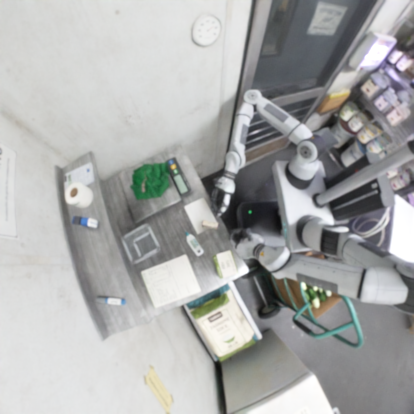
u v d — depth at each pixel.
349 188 0.597
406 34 0.714
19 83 0.329
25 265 0.317
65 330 0.335
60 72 0.391
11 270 0.270
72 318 0.383
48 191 0.525
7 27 0.190
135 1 0.318
